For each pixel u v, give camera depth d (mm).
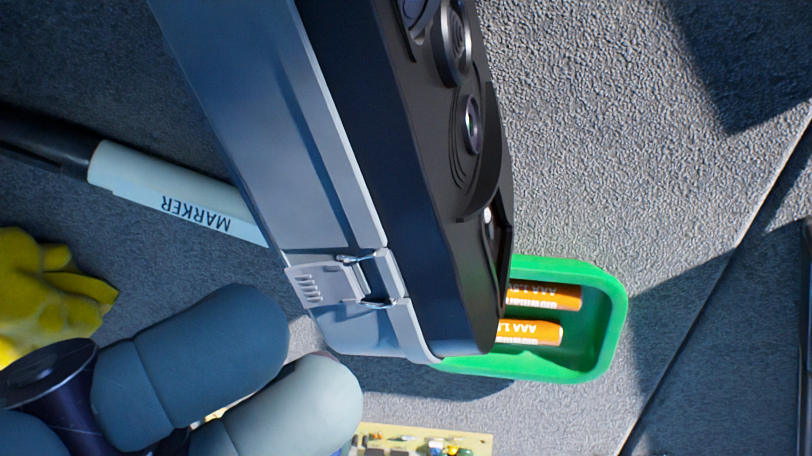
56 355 89
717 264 287
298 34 143
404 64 156
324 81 151
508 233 249
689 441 367
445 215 178
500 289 232
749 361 322
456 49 183
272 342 93
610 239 285
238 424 102
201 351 89
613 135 253
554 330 306
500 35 234
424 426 387
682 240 281
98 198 305
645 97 242
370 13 142
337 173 165
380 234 175
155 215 307
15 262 307
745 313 303
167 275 332
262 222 182
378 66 150
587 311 309
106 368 87
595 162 262
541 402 361
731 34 224
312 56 146
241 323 91
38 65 263
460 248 189
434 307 192
